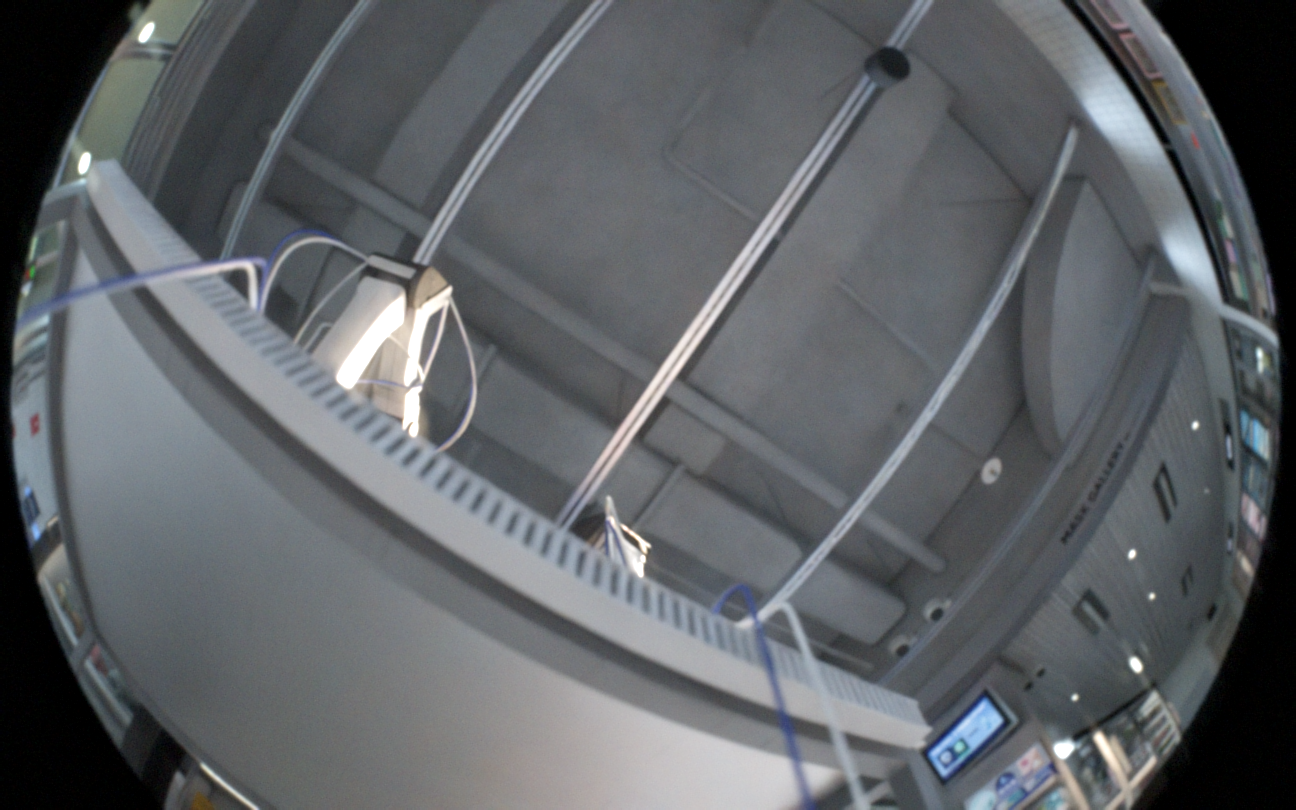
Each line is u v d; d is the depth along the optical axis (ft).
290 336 10.236
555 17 7.824
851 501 7.460
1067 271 7.302
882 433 11.037
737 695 1.154
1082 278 7.327
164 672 1.308
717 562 10.272
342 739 1.280
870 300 10.255
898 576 12.034
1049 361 7.824
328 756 1.326
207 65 4.569
